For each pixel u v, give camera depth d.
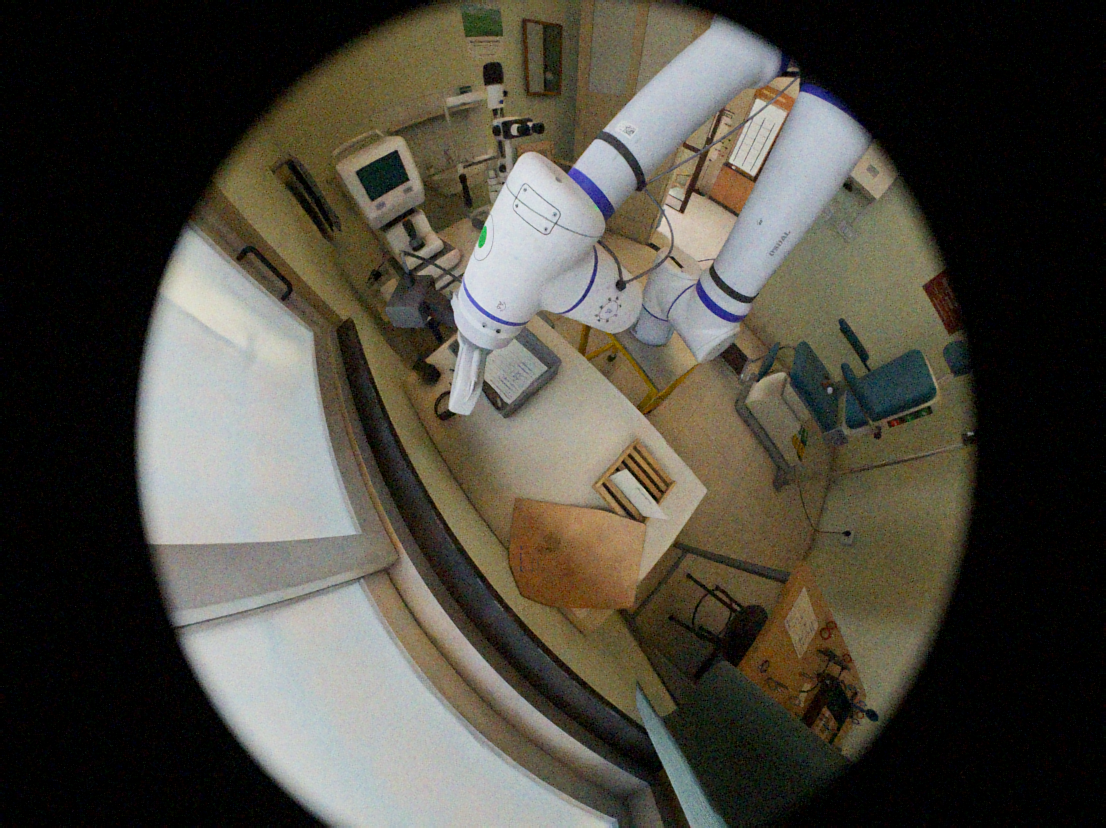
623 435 0.481
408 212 0.442
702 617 0.936
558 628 0.316
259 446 0.095
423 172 0.910
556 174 0.100
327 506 0.148
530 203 0.110
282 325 0.175
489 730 0.124
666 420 1.264
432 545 0.231
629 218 1.644
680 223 2.098
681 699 0.347
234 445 0.070
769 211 0.168
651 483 0.413
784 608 0.318
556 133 1.171
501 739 0.122
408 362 0.829
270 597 0.056
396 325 0.203
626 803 0.094
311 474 0.147
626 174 0.182
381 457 0.259
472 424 0.485
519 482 0.451
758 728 0.084
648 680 0.394
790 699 0.222
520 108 0.839
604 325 0.283
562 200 0.106
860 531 0.647
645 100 0.105
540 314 1.367
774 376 1.139
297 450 0.141
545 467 0.461
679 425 1.257
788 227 0.163
